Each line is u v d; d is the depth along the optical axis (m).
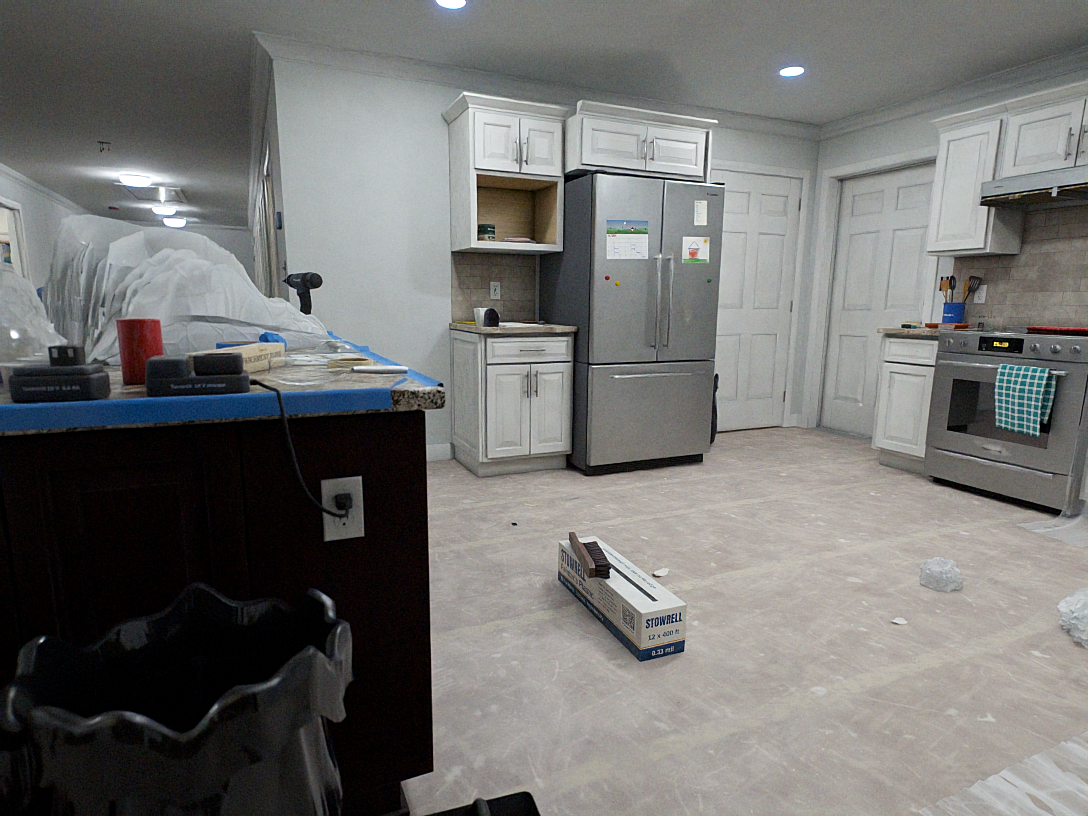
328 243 3.817
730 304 5.148
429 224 4.044
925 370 3.905
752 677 1.870
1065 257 3.740
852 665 1.940
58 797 0.790
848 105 4.579
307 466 1.126
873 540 2.955
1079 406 3.148
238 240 13.146
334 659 0.900
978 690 1.827
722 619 2.206
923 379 3.928
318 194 3.750
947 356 3.713
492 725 1.648
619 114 3.804
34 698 0.808
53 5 3.162
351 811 1.311
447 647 2.011
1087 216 3.634
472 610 2.250
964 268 4.255
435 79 3.895
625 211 3.692
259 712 0.780
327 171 3.750
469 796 1.415
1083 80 3.622
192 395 1.054
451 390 4.258
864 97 4.401
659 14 3.145
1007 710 1.741
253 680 1.050
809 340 5.444
